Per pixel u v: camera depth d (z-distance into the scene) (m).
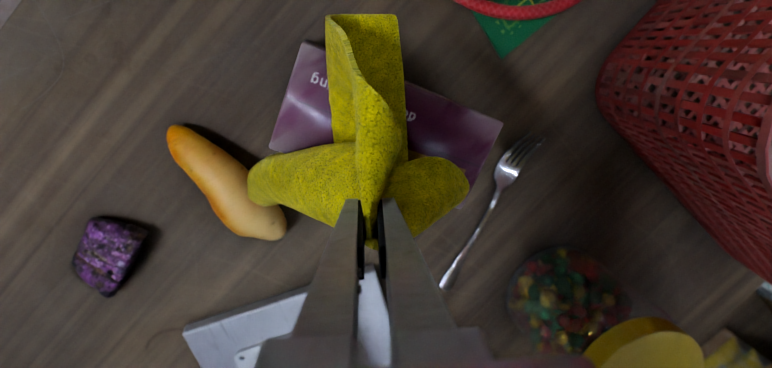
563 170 0.445
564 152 0.438
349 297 0.102
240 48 0.347
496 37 0.380
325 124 0.231
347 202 0.153
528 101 0.411
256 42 0.348
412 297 0.102
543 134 0.426
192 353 0.435
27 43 0.318
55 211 0.363
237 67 0.351
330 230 0.417
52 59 0.325
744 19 0.279
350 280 0.109
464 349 0.083
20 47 0.318
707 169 0.309
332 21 0.190
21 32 0.315
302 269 0.426
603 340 0.349
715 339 1.306
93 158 0.354
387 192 0.193
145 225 0.381
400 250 0.122
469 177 0.260
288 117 0.227
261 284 0.423
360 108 0.143
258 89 0.360
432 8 0.365
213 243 0.399
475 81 0.394
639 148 0.428
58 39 0.321
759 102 0.232
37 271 0.377
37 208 0.359
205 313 0.422
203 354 0.420
